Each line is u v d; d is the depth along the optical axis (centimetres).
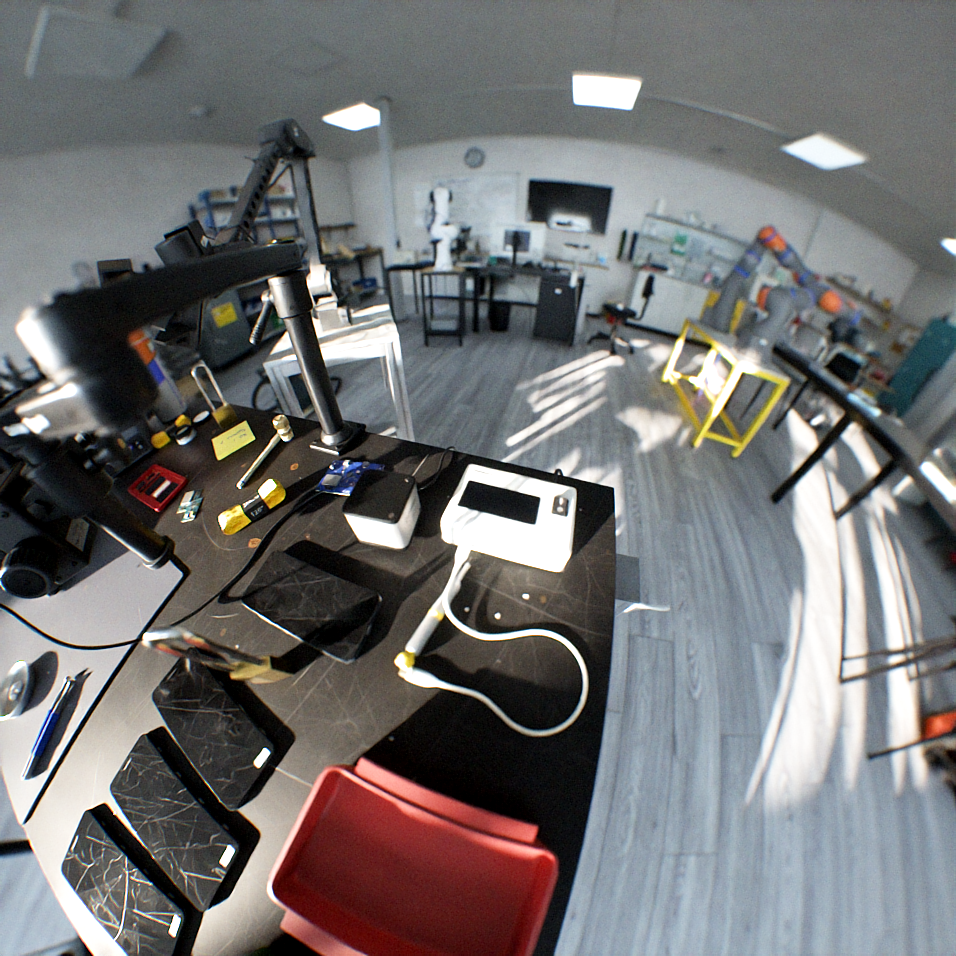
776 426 184.3
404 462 38.7
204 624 20.6
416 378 213.6
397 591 25.7
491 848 10.8
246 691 17.2
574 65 103.3
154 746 11.2
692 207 251.8
